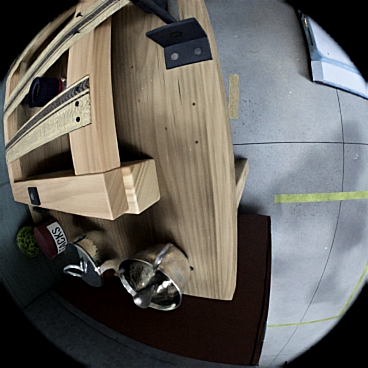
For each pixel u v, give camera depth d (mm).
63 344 251
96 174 163
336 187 775
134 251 283
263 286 450
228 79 865
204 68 175
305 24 488
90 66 136
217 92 178
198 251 236
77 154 167
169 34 146
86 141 158
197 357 262
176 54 173
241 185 608
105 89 156
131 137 230
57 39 146
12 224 390
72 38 134
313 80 619
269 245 647
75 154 168
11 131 274
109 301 453
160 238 254
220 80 181
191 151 206
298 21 575
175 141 209
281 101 794
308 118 759
